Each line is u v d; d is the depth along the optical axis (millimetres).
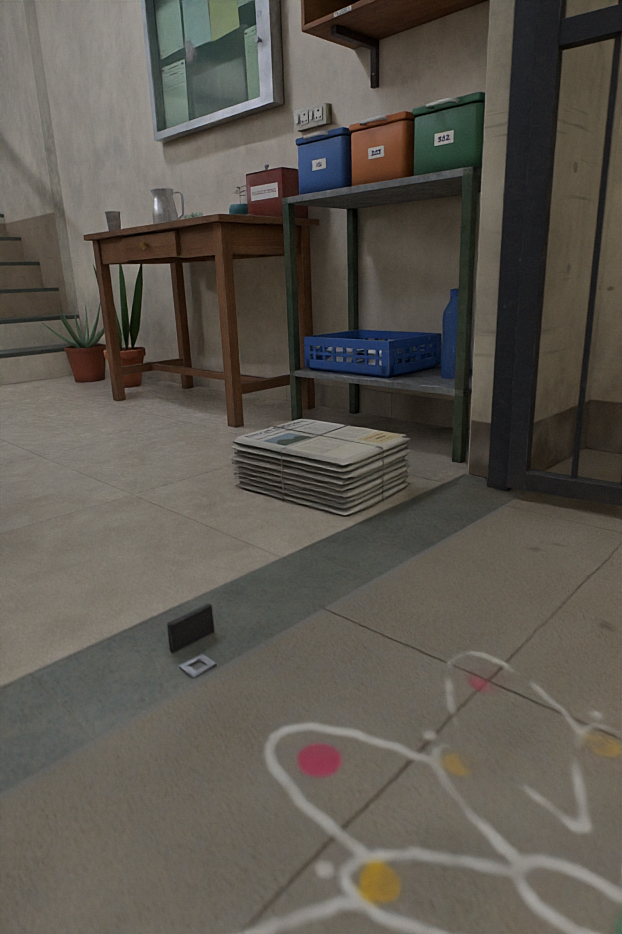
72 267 3984
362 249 2323
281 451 1505
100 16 3134
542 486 1449
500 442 1541
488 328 1556
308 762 714
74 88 3465
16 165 4206
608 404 1824
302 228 2393
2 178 4412
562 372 1669
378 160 1821
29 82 3809
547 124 1247
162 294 3332
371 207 2249
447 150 1662
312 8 1968
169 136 2885
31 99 3842
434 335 2094
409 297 2226
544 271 1348
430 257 2127
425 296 2178
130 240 2528
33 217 4210
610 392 1812
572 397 1752
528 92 1300
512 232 1395
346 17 1874
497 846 601
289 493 1536
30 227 4280
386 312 2313
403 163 1768
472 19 1838
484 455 1651
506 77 1381
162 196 2848
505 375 1489
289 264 2102
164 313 3362
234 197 2751
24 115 3956
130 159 3245
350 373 2081
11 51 3877
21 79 3871
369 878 574
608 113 1191
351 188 1847
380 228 2243
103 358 3584
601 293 1760
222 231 2133
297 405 2250
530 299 1355
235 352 2272
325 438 1585
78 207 3747
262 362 2882
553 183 1430
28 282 4279
